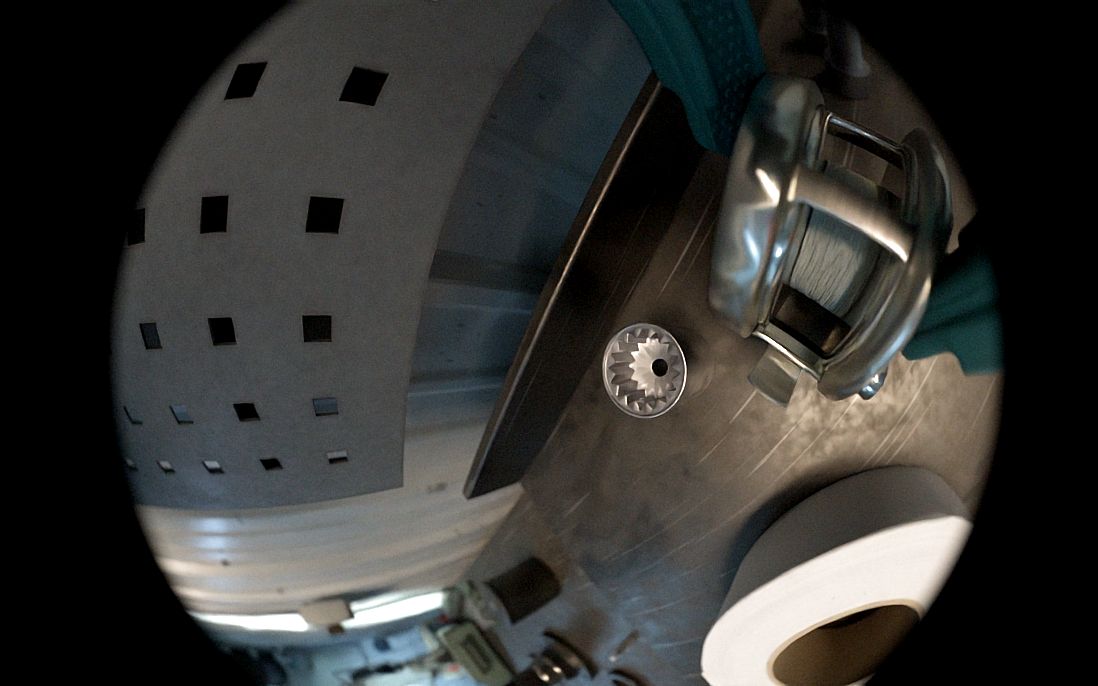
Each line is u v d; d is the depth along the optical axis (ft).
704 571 0.398
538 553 1.012
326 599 1.144
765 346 0.353
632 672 0.607
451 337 0.586
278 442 0.243
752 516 0.350
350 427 0.320
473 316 0.588
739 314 0.201
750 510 0.354
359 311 0.244
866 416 0.222
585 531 0.639
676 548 0.452
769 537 0.288
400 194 0.200
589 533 0.629
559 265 0.403
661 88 0.247
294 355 0.214
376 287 0.242
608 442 0.587
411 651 11.773
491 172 0.402
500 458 0.651
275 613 0.635
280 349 0.198
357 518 0.766
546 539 0.966
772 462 0.337
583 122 0.415
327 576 0.915
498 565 1.309
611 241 0.404
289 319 0.191
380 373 0.307
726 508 0.388
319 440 0.292
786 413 0.326
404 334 0.298
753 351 0.368
